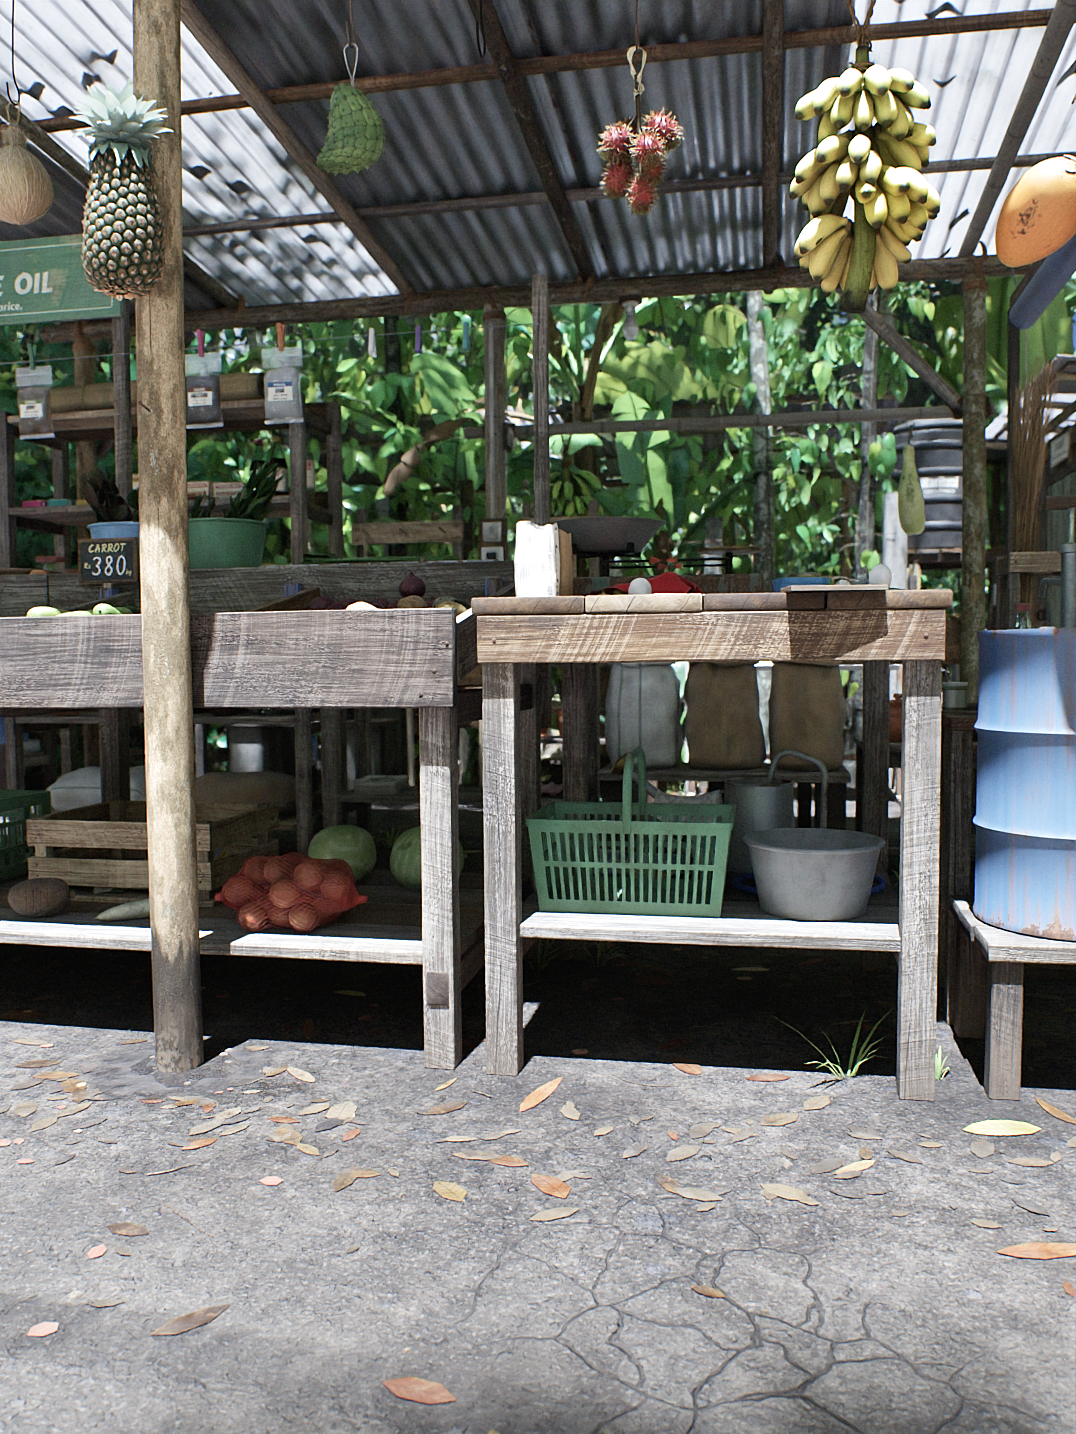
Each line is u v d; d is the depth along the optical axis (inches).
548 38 110.93
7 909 91.51
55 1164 61.73
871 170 61.44
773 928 73.85
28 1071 76.20
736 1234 54.04
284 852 164.19
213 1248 52.96
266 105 117.90
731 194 143.08
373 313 168.10
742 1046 80.65
